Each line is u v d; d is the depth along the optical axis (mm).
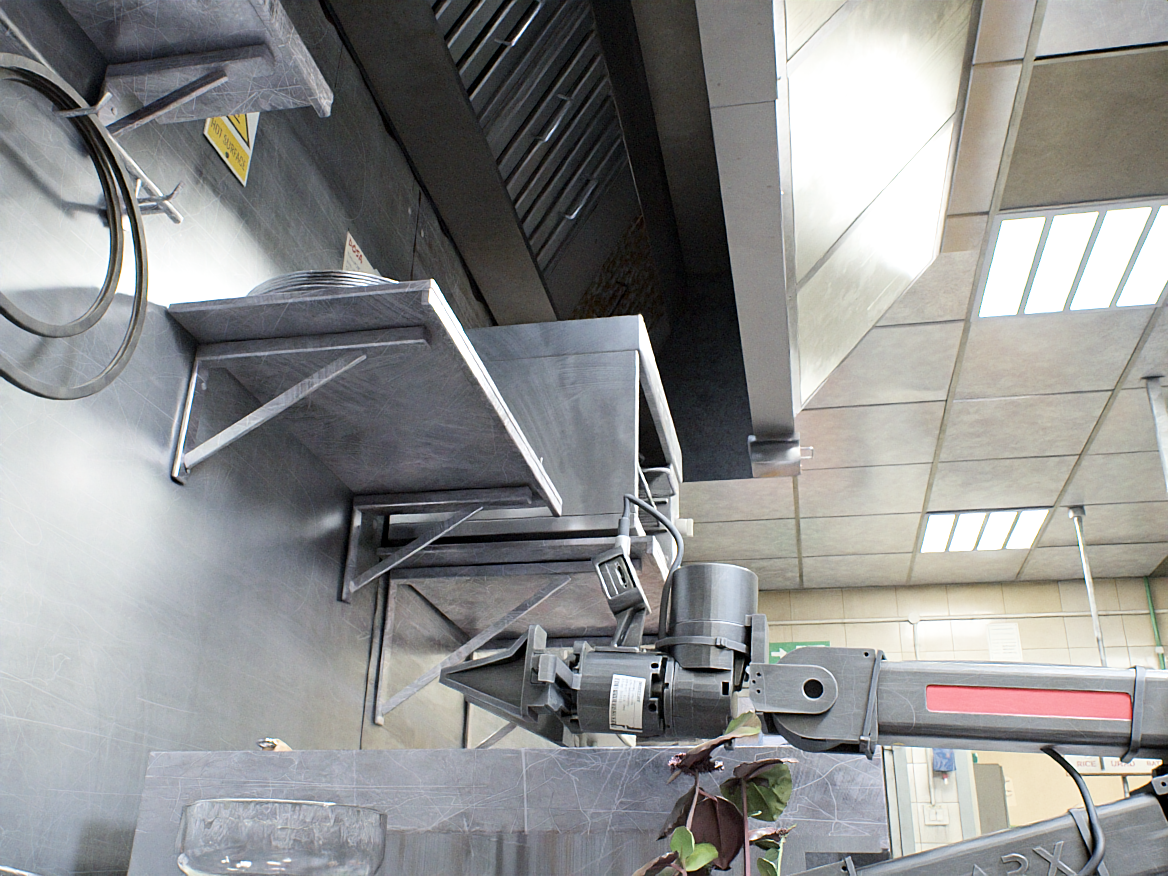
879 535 5540
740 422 3171
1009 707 687
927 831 5748
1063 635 6029
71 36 1041
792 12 1837
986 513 5225
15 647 918
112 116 1077
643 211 2797
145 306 986
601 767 886
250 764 943
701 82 2654
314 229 1559
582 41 2248
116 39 1054
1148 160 2891
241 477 1312
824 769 853
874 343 3791
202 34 1046
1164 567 5895
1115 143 2833
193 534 1200
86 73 1061
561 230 2472
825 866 664
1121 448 4534
